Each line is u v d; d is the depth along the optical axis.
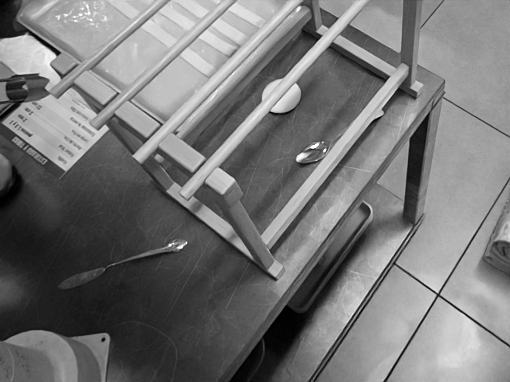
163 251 0.834
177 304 0.802
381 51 1.027
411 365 1.532
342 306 1.442
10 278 0.819
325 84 0.991
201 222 0.863
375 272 1.486
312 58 0.620
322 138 0.937
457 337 1.569
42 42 1.034
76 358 0.699
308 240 0.850
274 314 0.811
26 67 1.006
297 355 1.383
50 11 1.066
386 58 1.020
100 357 0.761
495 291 1.632
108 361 0.764
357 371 1.524
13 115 0.955
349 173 0.905
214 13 0.650
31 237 0.850
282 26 1.025
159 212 0.871
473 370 1.527
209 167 0.552
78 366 0.696
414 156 1.212
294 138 0.937
